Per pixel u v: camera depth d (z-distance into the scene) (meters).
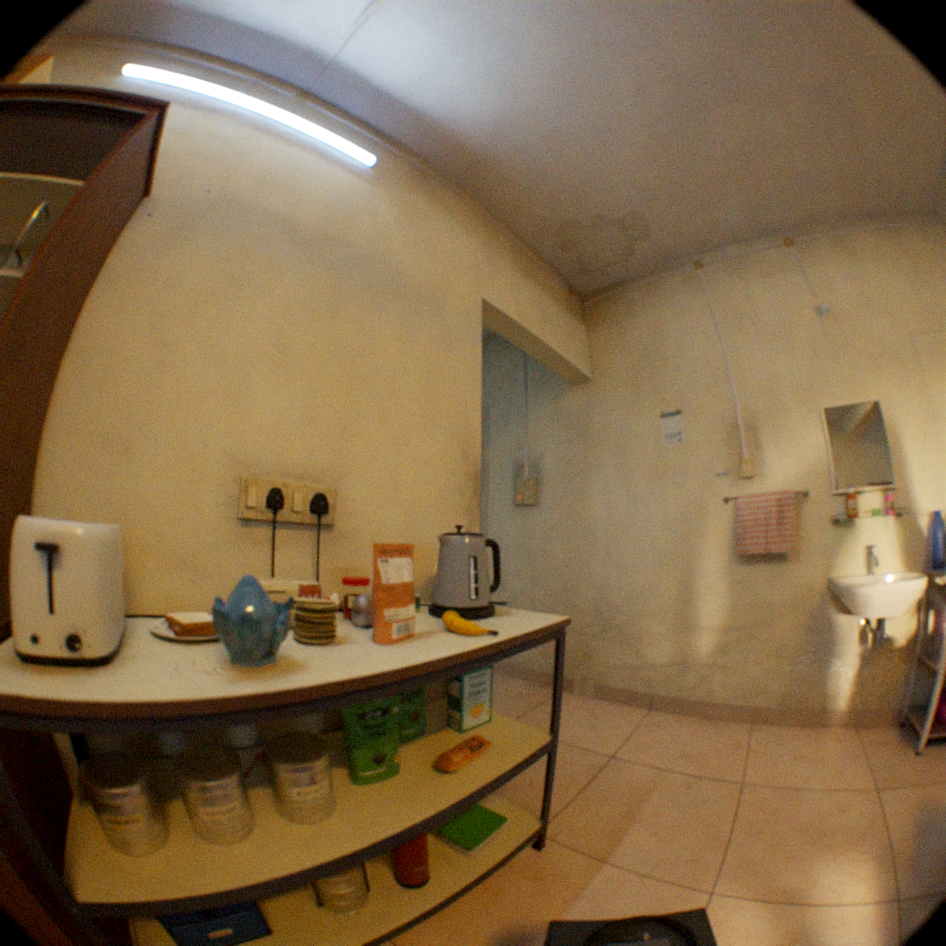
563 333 1.994
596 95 0.816
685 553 1.699
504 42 0.614
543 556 2.357
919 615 0.710
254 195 0.710
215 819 0.314
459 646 0.617
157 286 0.555
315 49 0.563
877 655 0.847
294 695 0.371
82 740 0.336
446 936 0.415
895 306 0.803
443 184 1.324
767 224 1.238
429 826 0.492
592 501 2.146
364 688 0.456
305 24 0.431
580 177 1.303
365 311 1.009
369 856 0.394
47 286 0.246
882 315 0.878
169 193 0.520
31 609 0.198
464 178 1.370
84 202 0.231
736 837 0.579
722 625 1.491
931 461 0.734
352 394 0.967
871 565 0.936
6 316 0.171
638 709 1.696
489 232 1.555
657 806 0.862
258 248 0.744
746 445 1.505
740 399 1.533
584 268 2.020
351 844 0.394
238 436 0.729
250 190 0.698
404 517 1.069
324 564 0.869
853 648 0.956
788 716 1.110
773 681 1.228
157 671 0.315
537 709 1.834
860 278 0.936
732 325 1.553
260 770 0.550
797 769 0.769
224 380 0.703
